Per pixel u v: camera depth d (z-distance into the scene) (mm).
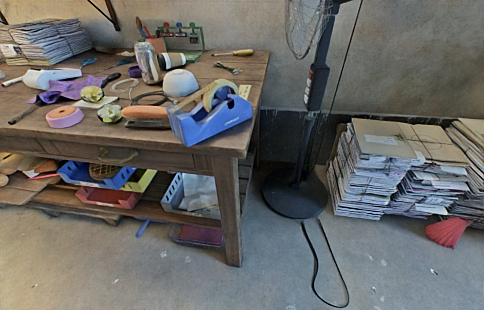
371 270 969
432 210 1012
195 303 888
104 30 1159
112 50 1080
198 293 916
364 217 1168
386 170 960
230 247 868
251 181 1407
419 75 1032
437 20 888
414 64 1006
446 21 885
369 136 999
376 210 1116
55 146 657
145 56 689
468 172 1011
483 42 908
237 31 1047
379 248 1045
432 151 979
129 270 996
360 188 1051
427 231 1097
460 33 902
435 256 1009
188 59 934
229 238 819
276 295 903
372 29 947
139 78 813
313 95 868
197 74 831
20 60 965
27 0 1128
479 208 1045
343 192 1103
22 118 596
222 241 984
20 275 991
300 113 1275
